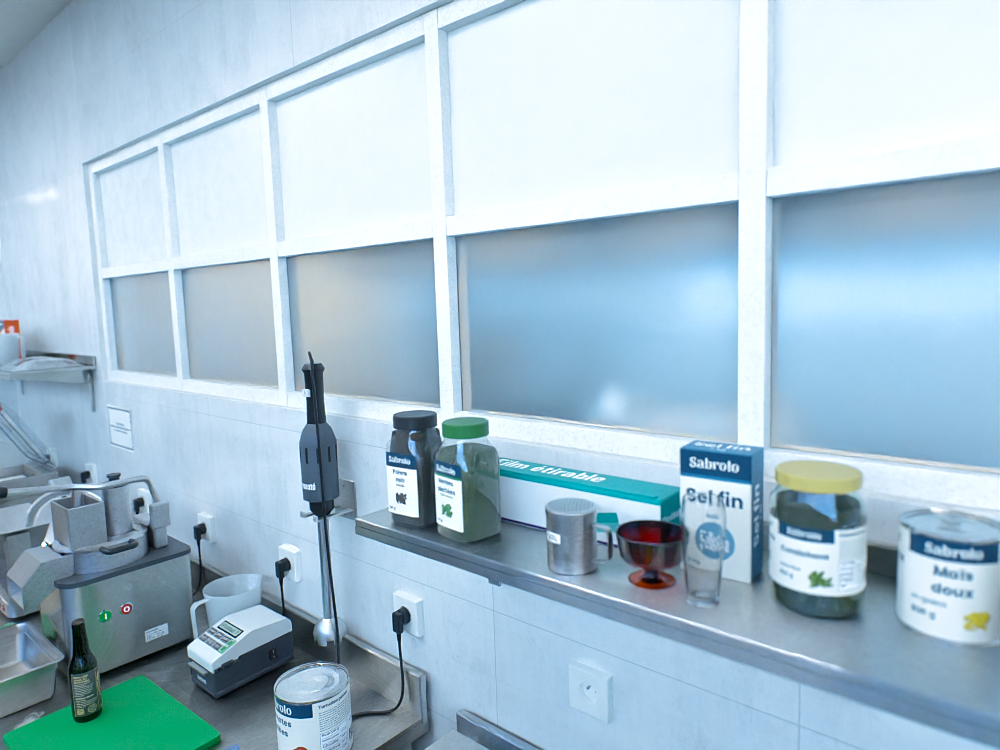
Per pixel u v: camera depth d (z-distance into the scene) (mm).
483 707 1429
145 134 2234
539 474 1100
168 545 1916
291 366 1864
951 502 848
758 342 986
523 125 1261
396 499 1139
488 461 1056
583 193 1190
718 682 1062
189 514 2309
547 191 1241
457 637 1461
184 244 2230
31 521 2336
